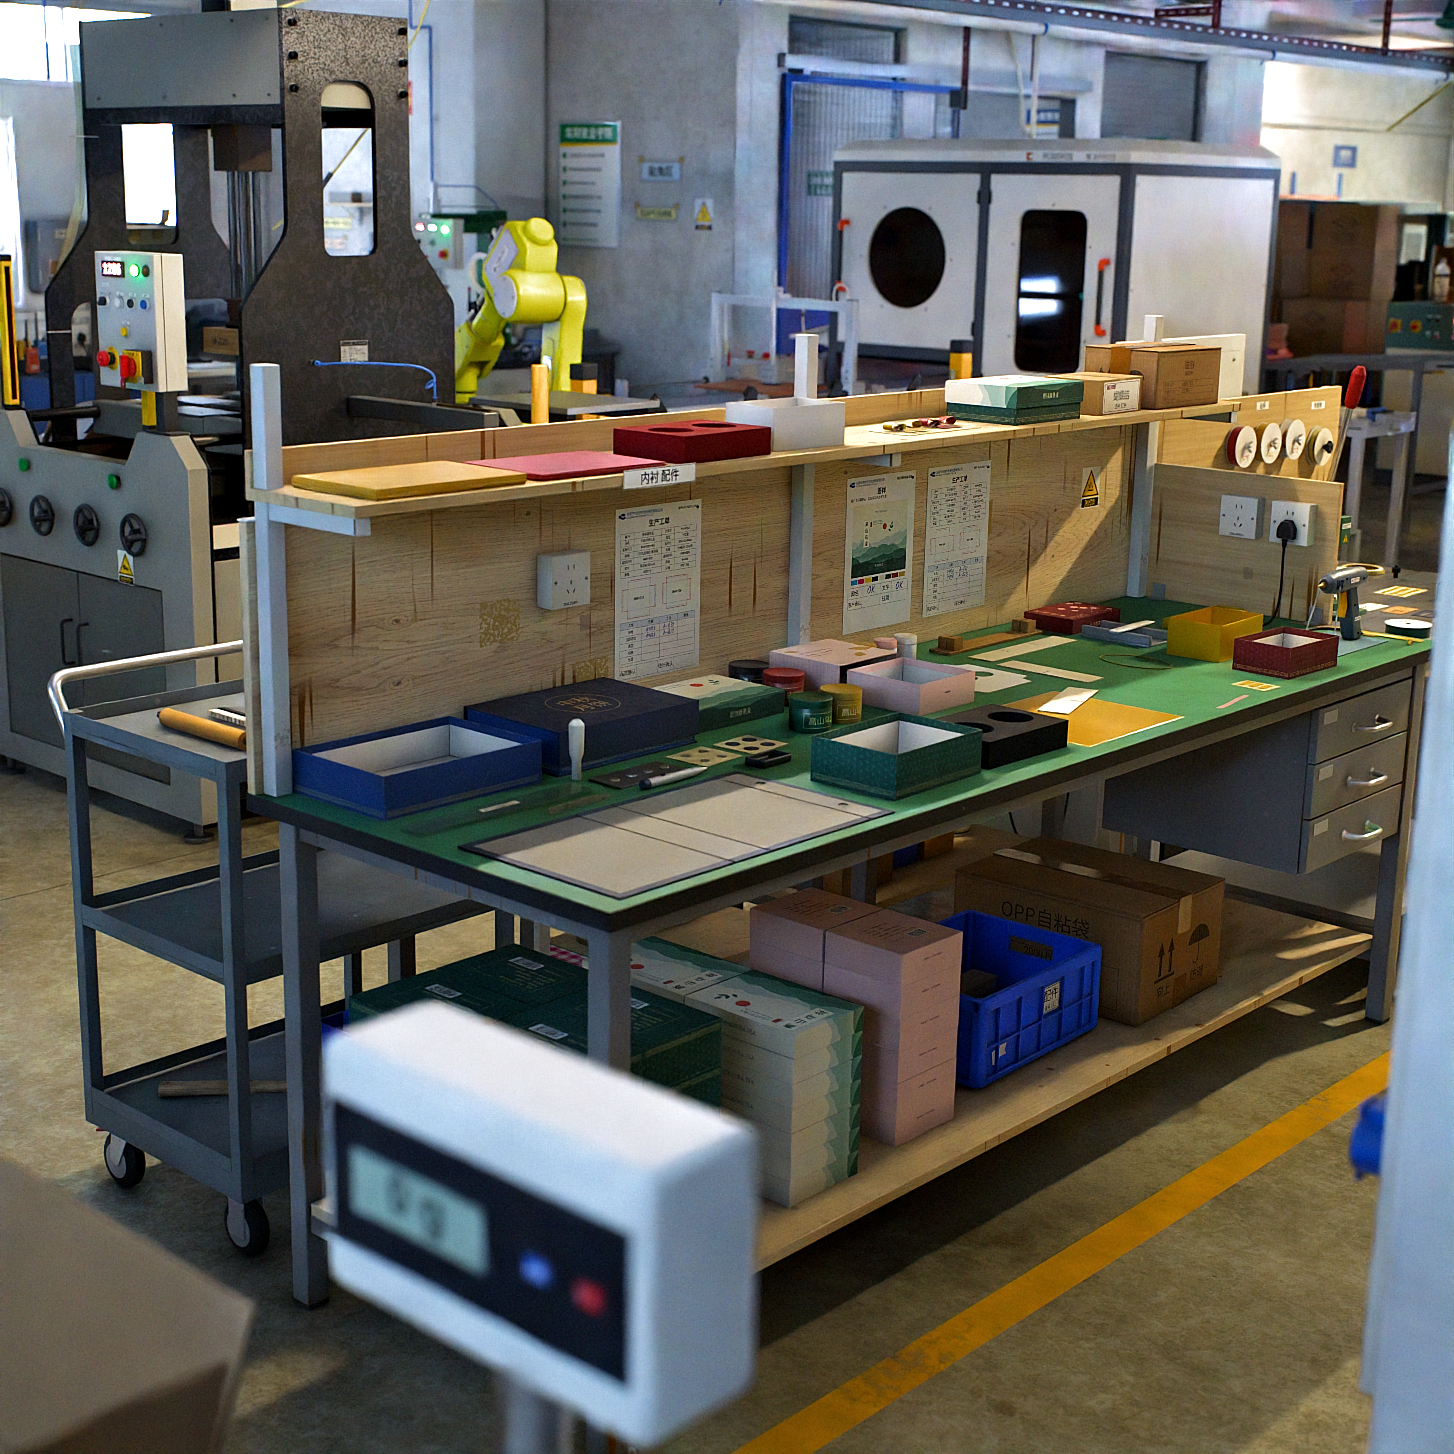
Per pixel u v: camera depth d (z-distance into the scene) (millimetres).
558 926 2780
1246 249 9883
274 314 5553
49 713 6013
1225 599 4690
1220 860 5056
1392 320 12925
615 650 3634
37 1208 1475
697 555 3744
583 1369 1011
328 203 13645
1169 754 3691
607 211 12276
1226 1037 4465
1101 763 3454
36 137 9405
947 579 4306
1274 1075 4276
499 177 12306
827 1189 3351
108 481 5571
